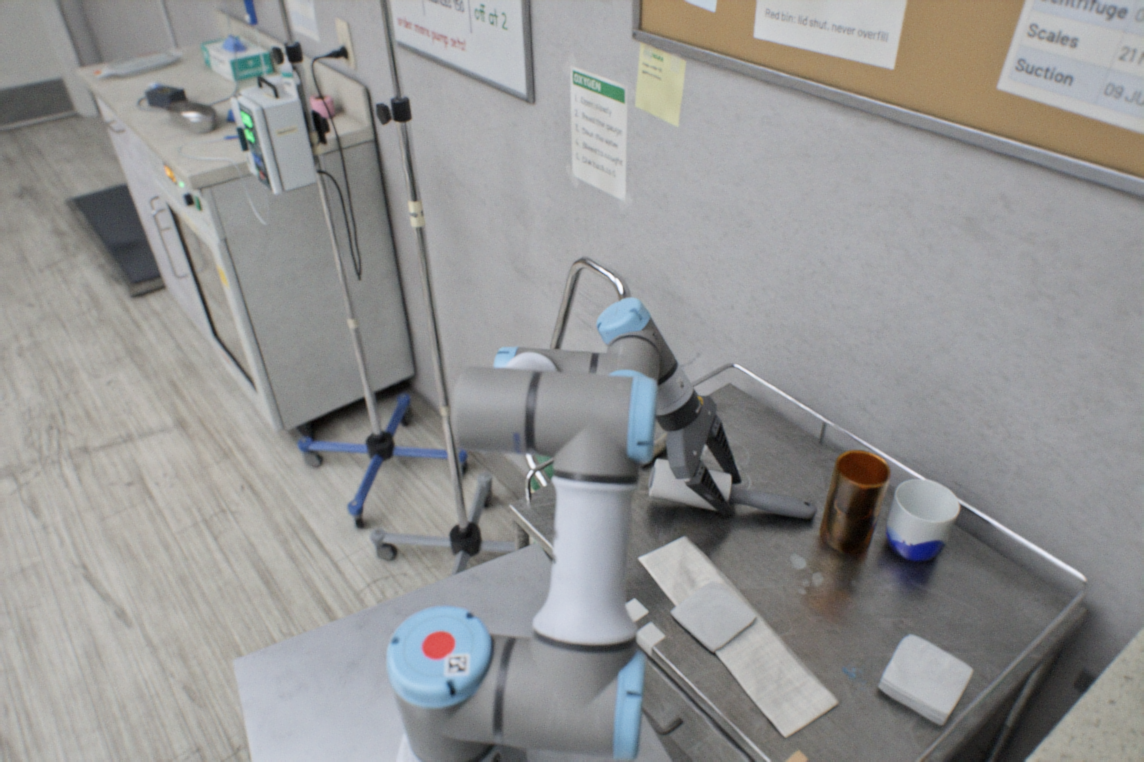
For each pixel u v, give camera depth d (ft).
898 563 3.428
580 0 4.404
